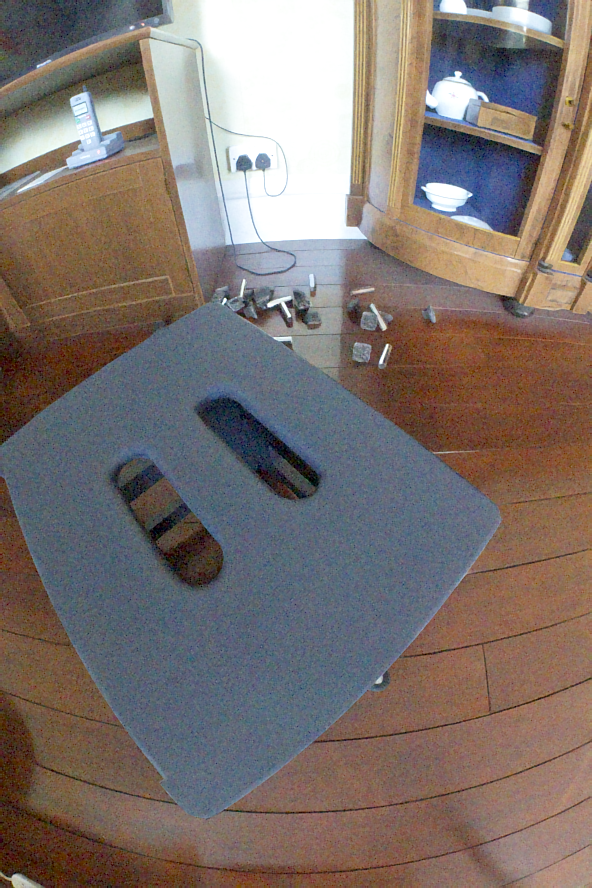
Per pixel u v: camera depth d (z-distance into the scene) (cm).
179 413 22.1
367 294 93.6
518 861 22.2
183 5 44.3
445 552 16.5
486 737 37.0
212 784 10.9
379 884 24.5
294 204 103.4
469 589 50.4
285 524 17.8
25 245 65.1
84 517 18.3
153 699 13.1
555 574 49.8
